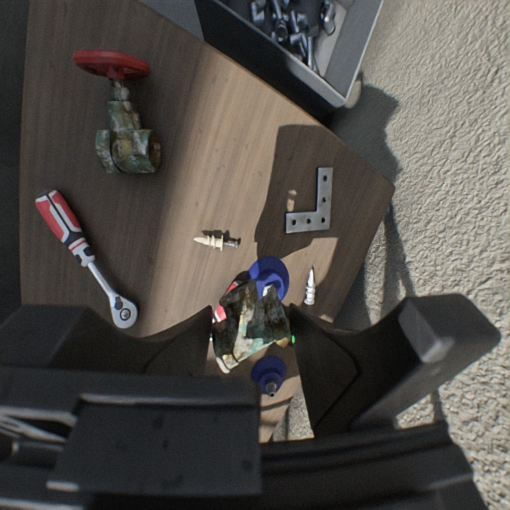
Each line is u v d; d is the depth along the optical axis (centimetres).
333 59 53.8
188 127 17.8
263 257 22.3
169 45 15.6
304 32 51.4
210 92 17.1
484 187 14.5
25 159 16.5
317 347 8.8
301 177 20.3
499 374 10.9
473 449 10.9
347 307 27.4
